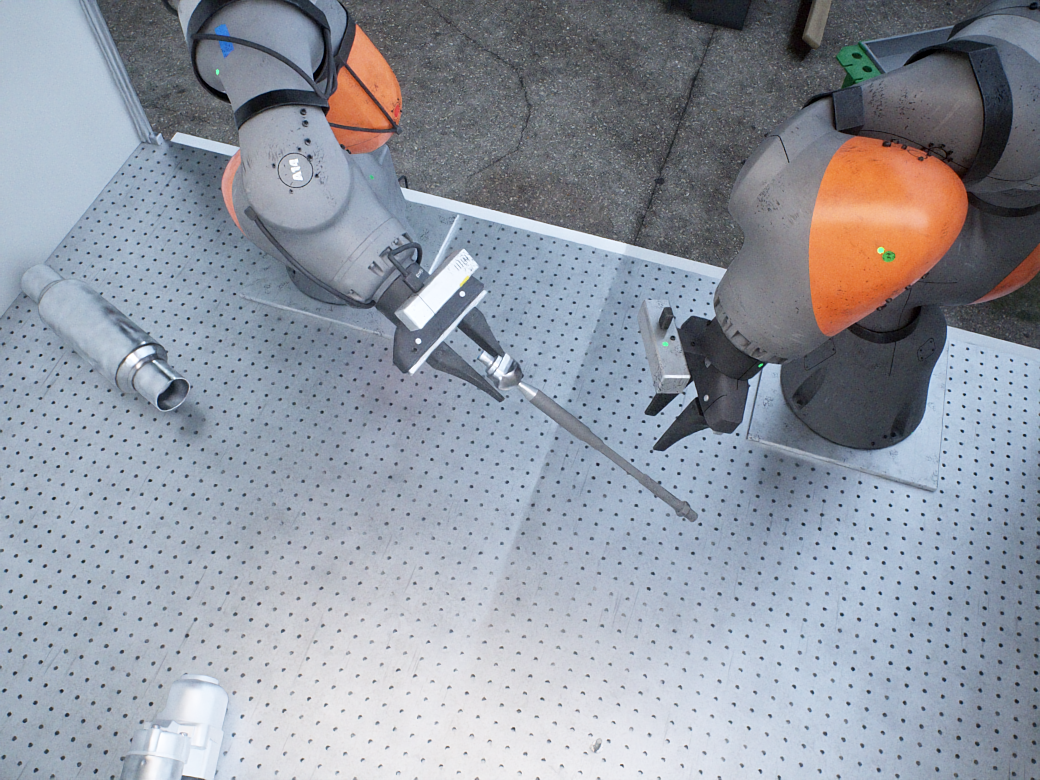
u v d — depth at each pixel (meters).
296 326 1.527
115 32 3.330
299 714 1.185
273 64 0.813
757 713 1.195
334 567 1.296
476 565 1.302
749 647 1.243
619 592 1.283
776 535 1.335
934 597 1.286
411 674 1.216
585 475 1.383
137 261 1.599
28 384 1.455
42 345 1.497
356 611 1.262
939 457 1.399
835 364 1.337
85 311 1.416
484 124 3.084
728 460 1.402
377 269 0.858
